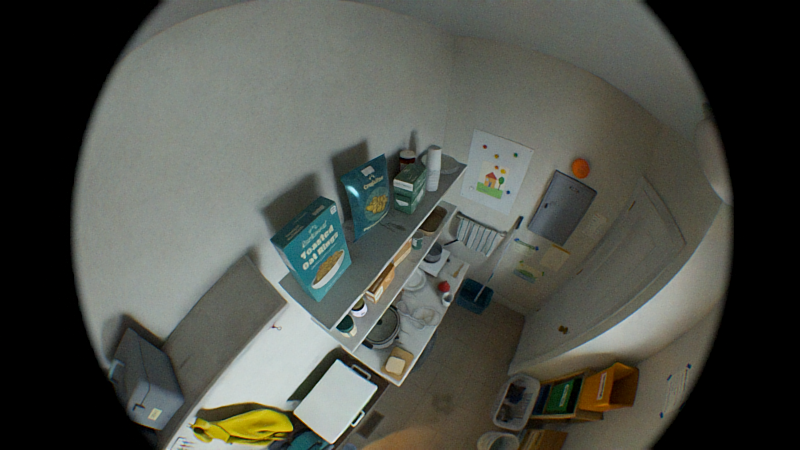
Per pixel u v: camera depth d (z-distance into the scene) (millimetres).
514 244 1701
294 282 660
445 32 828
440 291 1648
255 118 369
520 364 1546
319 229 509
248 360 587
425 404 1518
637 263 618
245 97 317
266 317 375
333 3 320
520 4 232
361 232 752
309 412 874
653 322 410
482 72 1009
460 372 1747
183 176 260
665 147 385
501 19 405
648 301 423
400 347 1320
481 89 1093
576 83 698
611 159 805
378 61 605
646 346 467
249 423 510
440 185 1092
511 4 253
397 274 1117
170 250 267
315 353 1083
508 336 1992
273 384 773
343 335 849
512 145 1213
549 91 845
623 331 585
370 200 674
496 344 1939
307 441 715
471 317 2193
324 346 1156
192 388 192
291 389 953
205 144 284
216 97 253
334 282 666
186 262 317
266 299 406
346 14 379
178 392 150
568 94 777
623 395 471
